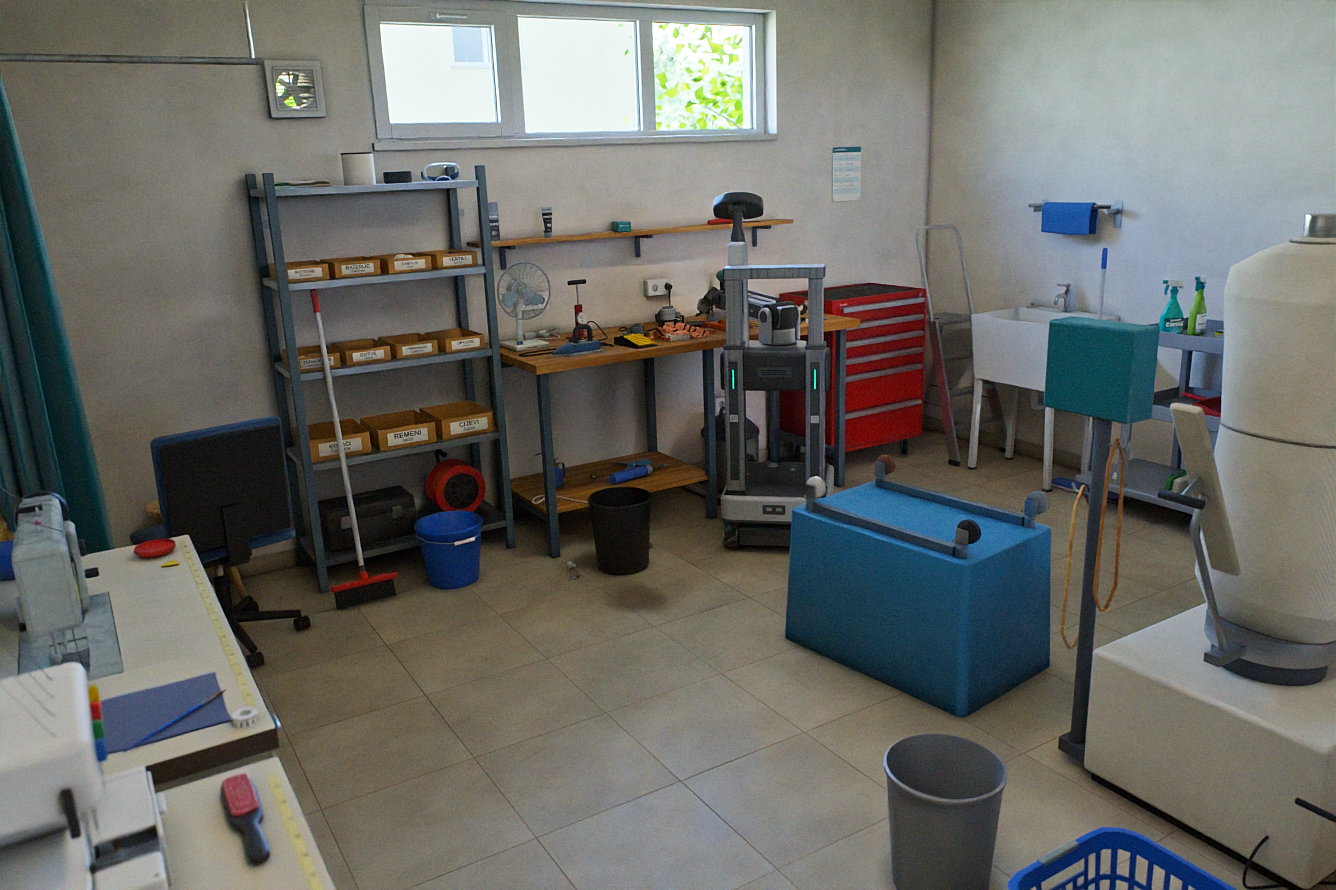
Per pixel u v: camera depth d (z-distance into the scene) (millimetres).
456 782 2913
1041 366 5044
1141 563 4249
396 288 4571
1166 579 4084
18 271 2959
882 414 5649
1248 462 2440
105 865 1301
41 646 2145
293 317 4366
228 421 4317
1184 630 2792
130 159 3928
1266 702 2419
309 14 4148
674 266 5305
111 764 1698
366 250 4467
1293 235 4377
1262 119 4406
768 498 4448
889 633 3311
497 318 4853
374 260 4158
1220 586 2560
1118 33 4906
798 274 4201
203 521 3433
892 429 5714
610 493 4481
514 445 5042
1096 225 5117
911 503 3590
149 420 4157
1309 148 4264
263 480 3535
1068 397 2676
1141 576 4121
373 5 4362
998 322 5214
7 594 2426
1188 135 4697
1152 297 4987
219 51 4008
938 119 5956
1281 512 2393
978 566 3063
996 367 5293
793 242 5675
